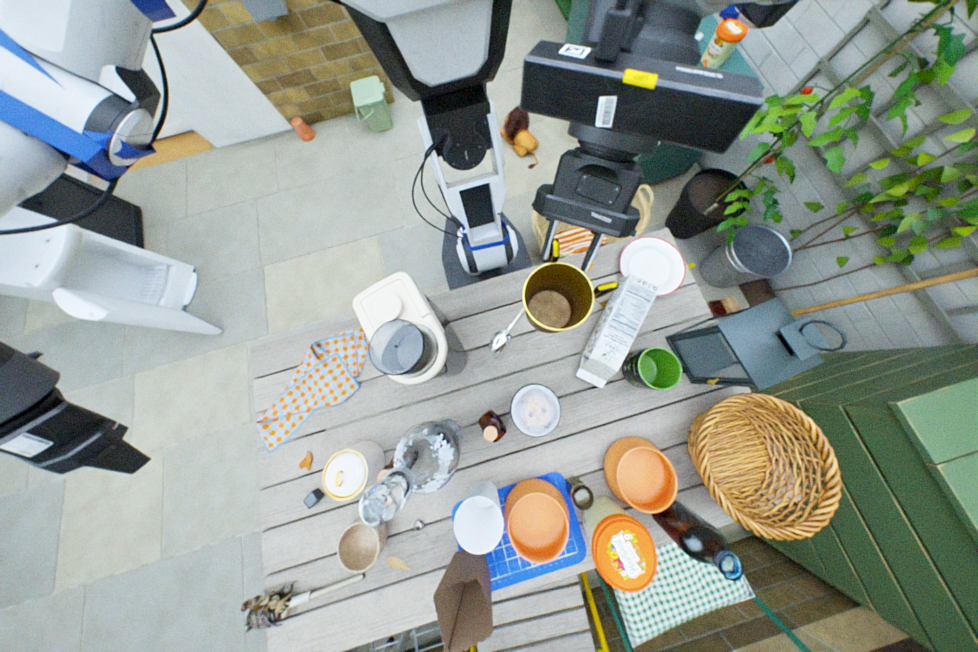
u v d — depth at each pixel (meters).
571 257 0.695
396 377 0.381
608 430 0.591
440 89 0.416
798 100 0.808
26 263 1.044
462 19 0.332
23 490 1.306
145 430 1.353
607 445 0.584
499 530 0.464
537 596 0.750
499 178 0.627
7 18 0.231
